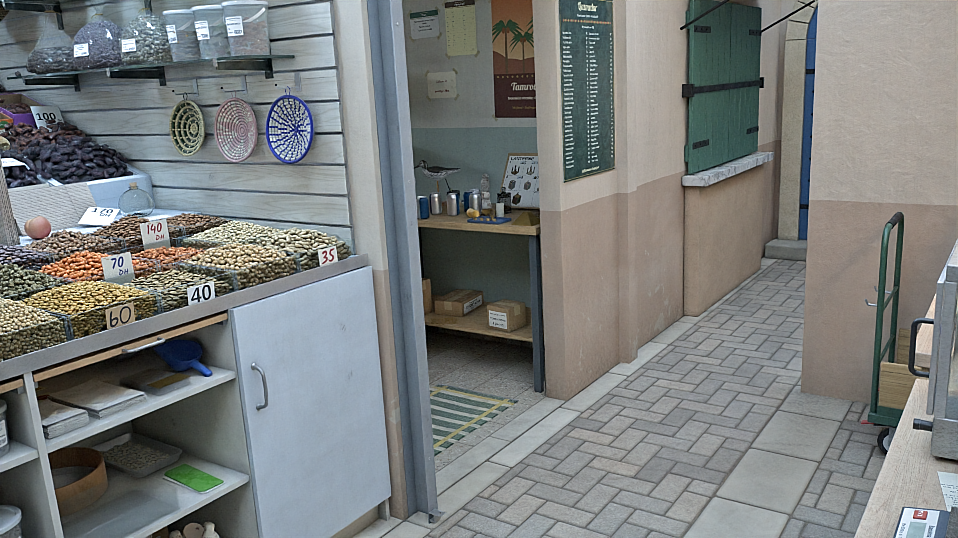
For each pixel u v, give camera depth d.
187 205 3.233
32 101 3.666
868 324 3.667
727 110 5.444
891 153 3.457
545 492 3.092
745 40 5.632
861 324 3.684
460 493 3.117
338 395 2.644
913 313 3.550
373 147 2.633
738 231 5.737
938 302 1.383
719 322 5.049
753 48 5.804
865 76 3.447
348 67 2.613
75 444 2.554
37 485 1.902
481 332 4.289
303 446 2.532
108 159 3.271
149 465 2.467
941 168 3.364
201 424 2.473
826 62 3.521
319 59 2.651
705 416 3.695
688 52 4.892
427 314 4.634
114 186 3.203
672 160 4.834
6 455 1.837
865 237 3.590
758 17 5.836
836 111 3.543
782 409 3.729
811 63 6.405
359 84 2.603
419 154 4.920
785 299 5.471
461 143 4.724
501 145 4.571
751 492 3.015
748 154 6.010
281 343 2.417
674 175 4.883
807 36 6.382
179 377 2.213
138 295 2.056
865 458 3.224
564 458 3.368
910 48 3.330
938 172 3.374
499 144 4.577
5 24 3.709
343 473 2.698
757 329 4.881
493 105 4.541
